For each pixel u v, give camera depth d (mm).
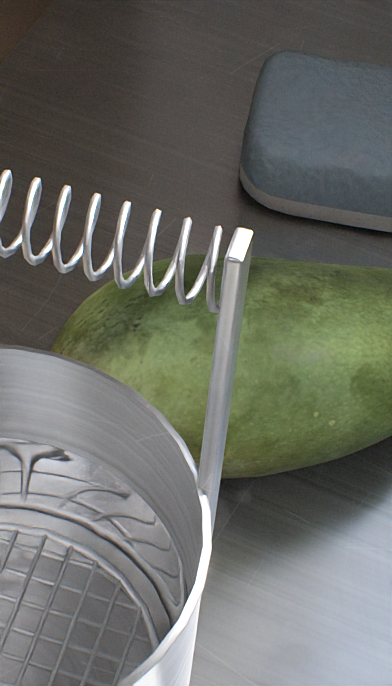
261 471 487
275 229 586
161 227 582
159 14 663
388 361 490
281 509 505
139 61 642
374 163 570
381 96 596
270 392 471
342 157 571
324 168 571
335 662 470
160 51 648
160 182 598
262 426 473
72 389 407
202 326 471
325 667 469
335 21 669
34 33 649
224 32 659
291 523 501
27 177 594
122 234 327
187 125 619
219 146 613
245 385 469
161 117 621
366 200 577
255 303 480
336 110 586
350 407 483
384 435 501
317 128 579
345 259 579
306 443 482
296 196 581
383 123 583
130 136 613
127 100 626
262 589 485
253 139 578
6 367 406
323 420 480
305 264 507
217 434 362
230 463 479
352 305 493
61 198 330
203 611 478
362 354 485
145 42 651
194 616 368
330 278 501
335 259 578
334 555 495
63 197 330
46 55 641
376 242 585
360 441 494
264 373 471
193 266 492
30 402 415
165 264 496
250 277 489
